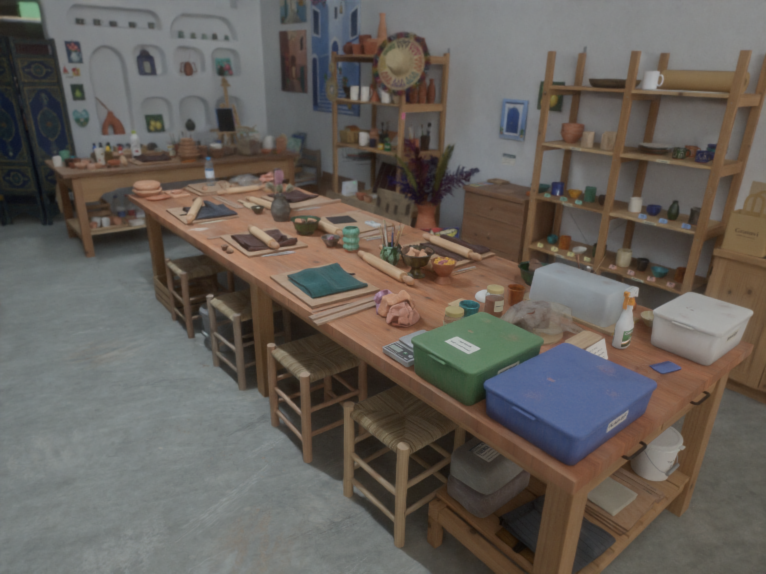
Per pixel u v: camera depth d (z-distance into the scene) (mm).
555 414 1363
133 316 3785
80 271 4561
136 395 2894
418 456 2349
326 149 6315
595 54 3592
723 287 2946
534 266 2409
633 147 3503
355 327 2021
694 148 3115
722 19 2994
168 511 2155
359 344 1902
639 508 1912
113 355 3280
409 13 4815
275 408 2636
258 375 2900
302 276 2411
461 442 2076
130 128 6414
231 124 5953
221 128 5896
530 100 4053
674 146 3335
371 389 3002
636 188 3537
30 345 3369
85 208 4742
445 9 4489
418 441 1922
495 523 1871
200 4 6332
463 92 4535
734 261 2870
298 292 2282
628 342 1912
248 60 6889
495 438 1467
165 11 6125
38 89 5397
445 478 2222
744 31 2928
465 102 4543
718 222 3193
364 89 4794
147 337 3503
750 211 2881
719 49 3037
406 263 2472
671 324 1862
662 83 3162
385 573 1915
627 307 1875
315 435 2618
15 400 2826
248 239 2914
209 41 6519
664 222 3139
